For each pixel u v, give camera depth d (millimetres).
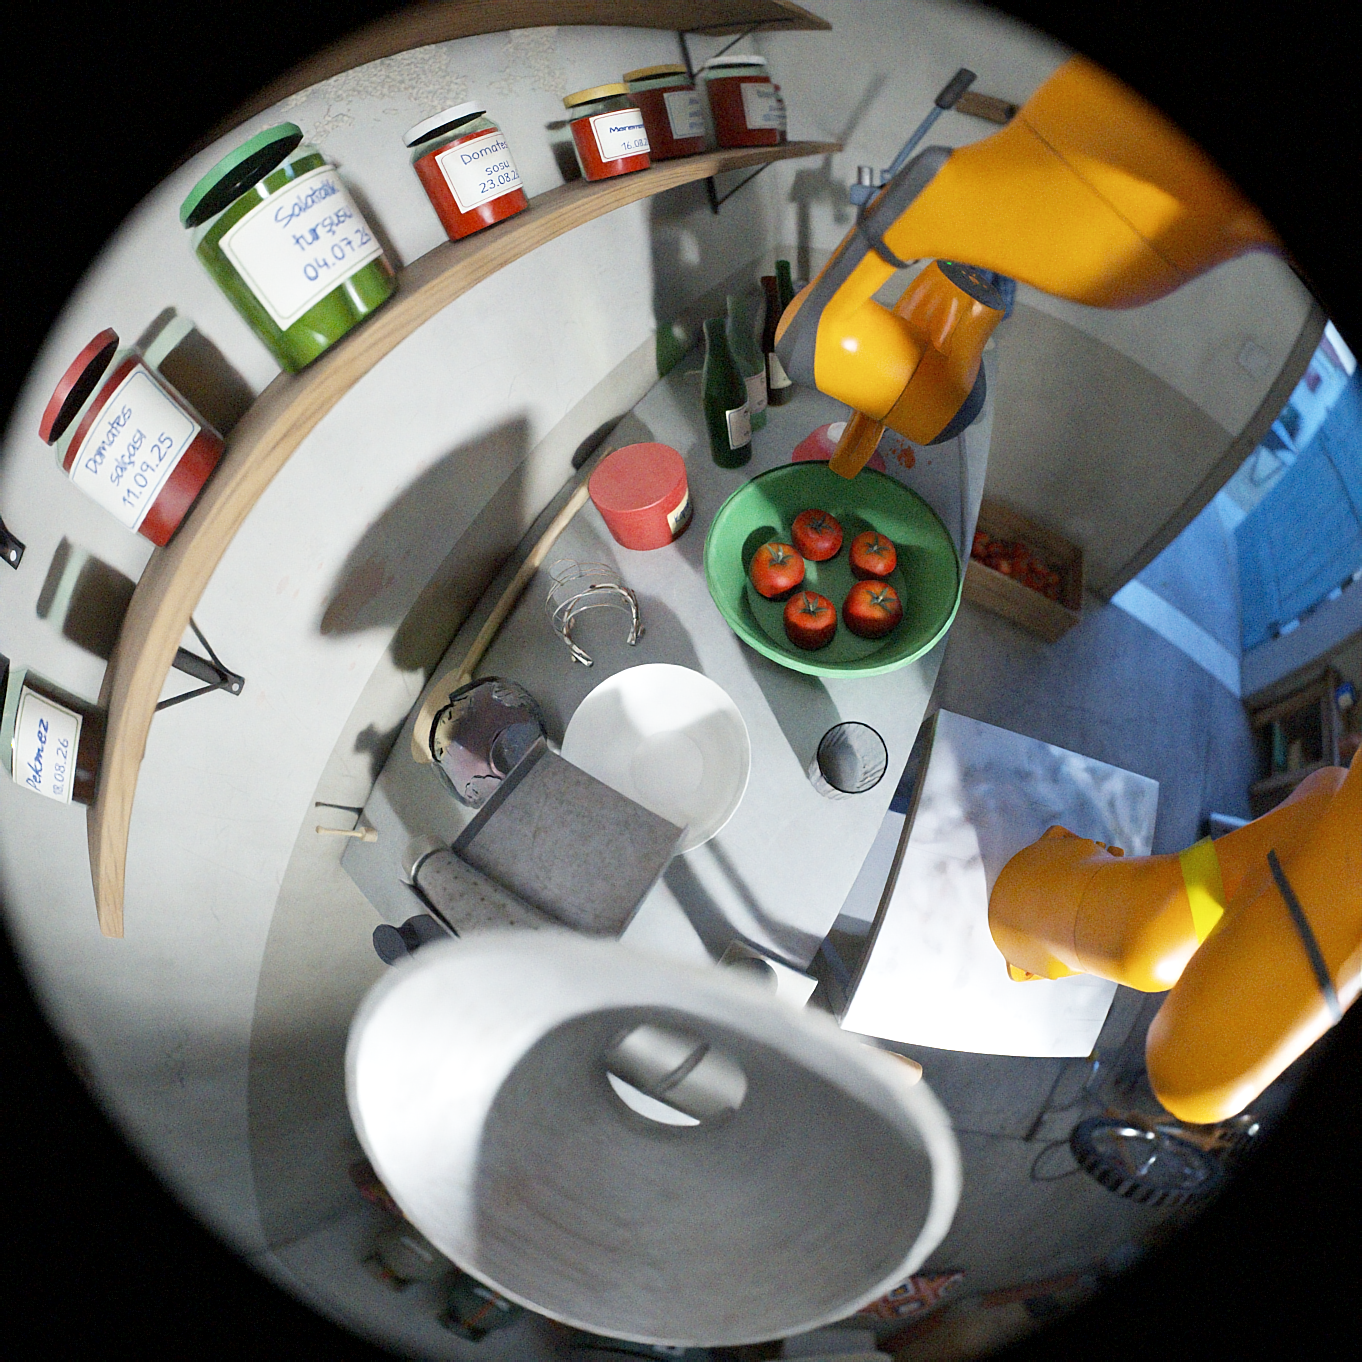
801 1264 64
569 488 669
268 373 208
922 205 108
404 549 465
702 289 698
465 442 472
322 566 368
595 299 510
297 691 388
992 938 357
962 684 1234
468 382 425
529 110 190
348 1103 561
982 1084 781
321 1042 488
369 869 498
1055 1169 505
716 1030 151
